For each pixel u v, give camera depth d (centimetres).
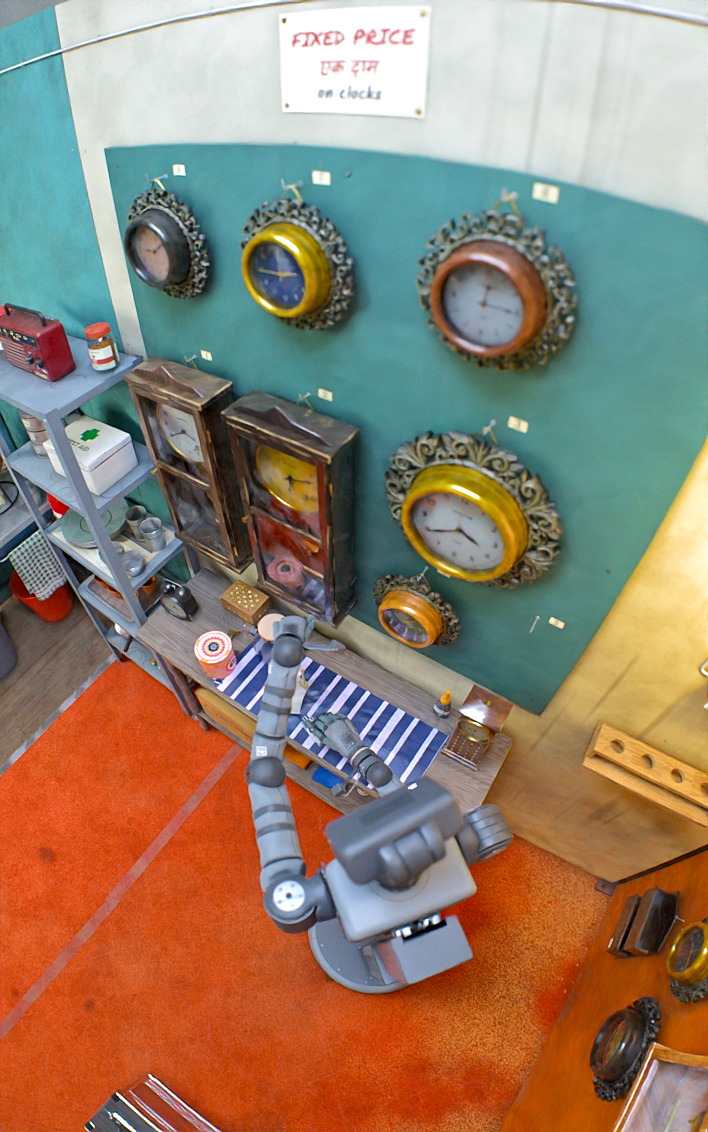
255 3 55.0
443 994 153.1
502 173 57.1
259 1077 133.1
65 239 113.6
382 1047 141.0
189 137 77.4
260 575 139.9
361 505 115.7
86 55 73.5
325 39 55.6
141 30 65.6
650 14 36.3
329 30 54.4
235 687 152.1
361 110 61.0
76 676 237.2
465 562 99.6
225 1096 127.7
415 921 81.1
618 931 135.4
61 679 235.7
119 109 79.6
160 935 164.9
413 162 62.0
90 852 183.7
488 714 116.9
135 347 126.8
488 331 68.2
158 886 177.2
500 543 90.9
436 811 67.6
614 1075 86.2
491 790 176.4
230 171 77.2
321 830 194.9
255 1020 146.6
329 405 101.6
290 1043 141.6
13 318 117.5
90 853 183.5
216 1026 144.3
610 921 158.3
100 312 125.4
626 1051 87.6
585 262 59.1
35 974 149.3
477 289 64.7
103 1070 129.3
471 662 130.2
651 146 46.4
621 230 53.9
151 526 169.8
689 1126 57.5
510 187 57.8
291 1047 140.7
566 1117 94.5
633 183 50.4
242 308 97.1
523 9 42.5
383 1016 148.4
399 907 76.7
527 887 178.1
